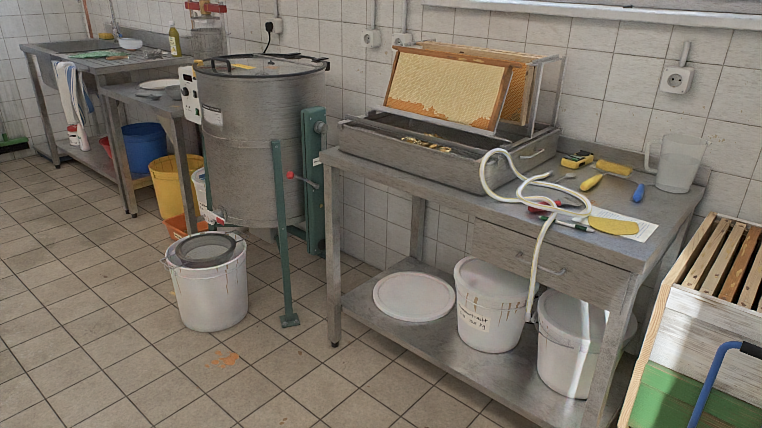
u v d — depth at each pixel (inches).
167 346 83.45
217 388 75.46
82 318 89.53
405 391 75.64
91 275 101.74
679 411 49.61
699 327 45.87
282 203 81.62
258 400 73.54
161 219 124.31
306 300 95.58
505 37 72.19
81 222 122.09
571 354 61.26
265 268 105.30
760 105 55.58
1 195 135.03
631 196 58.09
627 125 65.18
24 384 75.43
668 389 48.77
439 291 84.64
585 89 67.20
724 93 57.38
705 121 59.42
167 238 115.87
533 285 51.88
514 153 59.81
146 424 69.36
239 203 83.55
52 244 112.45
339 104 98.28
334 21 92.46
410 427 69.76
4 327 86.95
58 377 76.82
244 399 73.66
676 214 54.02
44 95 159.99
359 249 107.93
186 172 100.44
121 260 107.02
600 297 49.40
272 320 90.04
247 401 73.33
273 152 78.26
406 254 99.07
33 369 78.21
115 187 141.21
